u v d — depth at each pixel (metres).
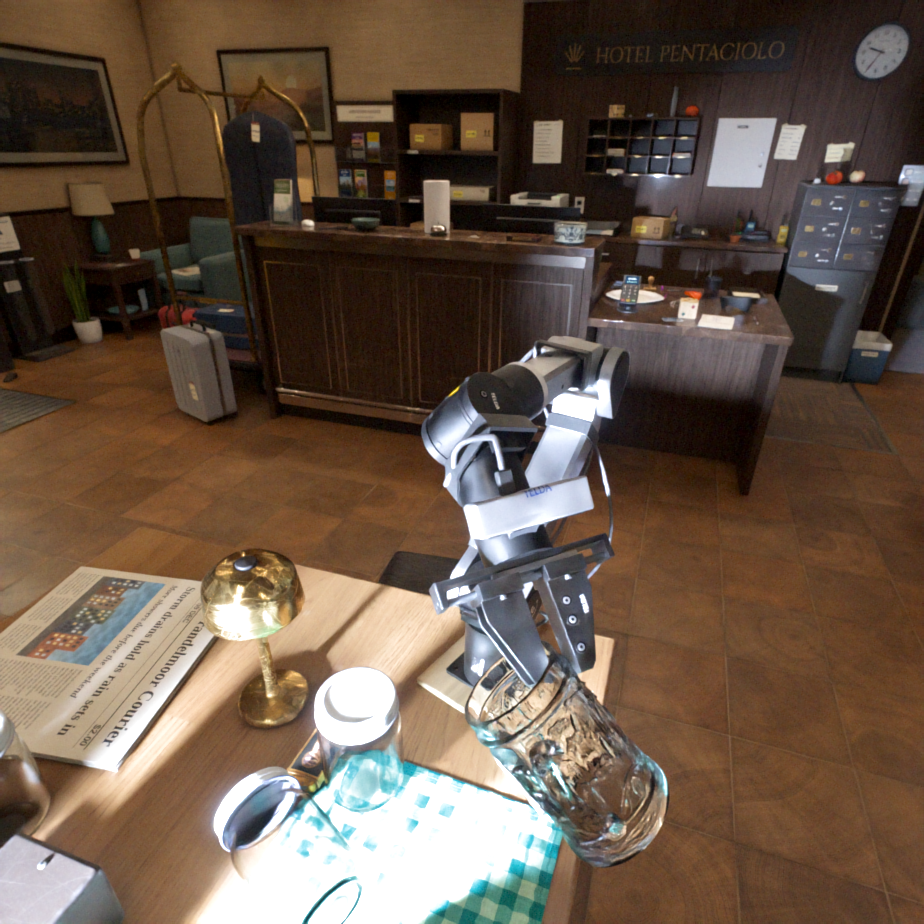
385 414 3.412
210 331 3.413
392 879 0.535
